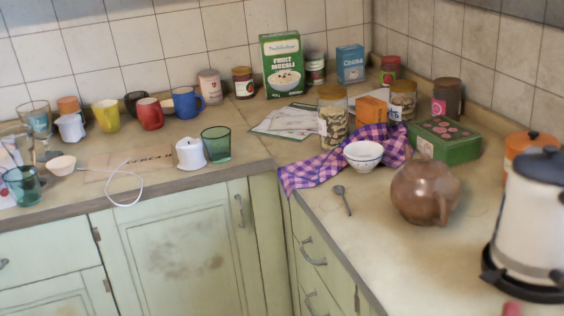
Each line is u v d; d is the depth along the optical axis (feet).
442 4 5.177
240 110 5.900
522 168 2.760
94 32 5.712
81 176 4.806
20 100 5.778
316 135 5.113
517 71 4.394
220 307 5.387
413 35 5.819
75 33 5.658
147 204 4.626
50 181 4.772
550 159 2.786
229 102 6.161
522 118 4.468
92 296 4.856
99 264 4.737
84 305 4.881
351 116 5.445
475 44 4.835
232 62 6.323
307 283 4.794
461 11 4.919
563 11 3.793
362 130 4.680
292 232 4.942
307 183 4.290
